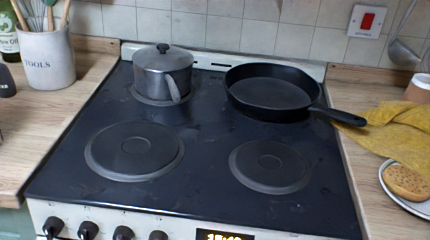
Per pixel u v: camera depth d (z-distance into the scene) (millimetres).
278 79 1082
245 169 762
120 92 986
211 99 992
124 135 824
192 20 1080
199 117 918
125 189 702
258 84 1049
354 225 672
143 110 925
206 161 785
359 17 1017
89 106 921
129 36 1126
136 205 672
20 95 929
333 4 1016
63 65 936
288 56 1110
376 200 721
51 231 691
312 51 1094
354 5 1004
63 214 701
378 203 715
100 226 709
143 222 691
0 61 1066
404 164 789
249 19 1062
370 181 765
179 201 688
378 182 764
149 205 674
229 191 718
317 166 799
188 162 778
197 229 685
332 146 862
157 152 785
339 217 685
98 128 851
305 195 725
